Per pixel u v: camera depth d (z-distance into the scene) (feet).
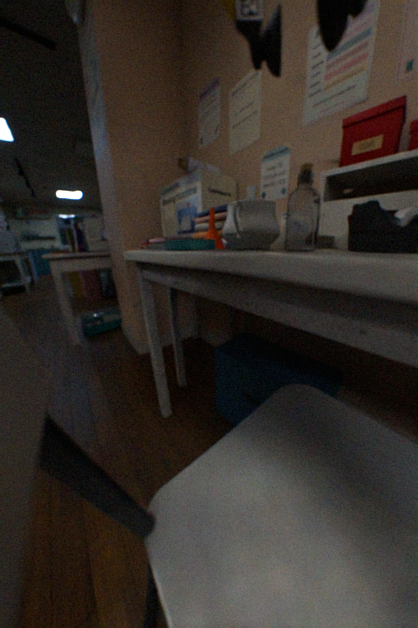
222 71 2.764
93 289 9.047
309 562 0.509
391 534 0.552
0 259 9.963
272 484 0.720
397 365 1.973
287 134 2.294
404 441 0.852
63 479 0.359
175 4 3.030
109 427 2.536
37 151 9.335
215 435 2.448
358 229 0.805
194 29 2.960
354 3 0.322
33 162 10.470
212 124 3.181
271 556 0.526
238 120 2.765
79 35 3.190
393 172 1.422
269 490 0.700
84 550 1.385
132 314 4.214
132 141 3.227
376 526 0.575
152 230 3.912
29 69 4.876
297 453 0.837
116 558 1.353
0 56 4.402
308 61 1.900
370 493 0.667
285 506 0.648
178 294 4.740
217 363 2.509
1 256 9.963
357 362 2.303
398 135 1.363
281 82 2.173
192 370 3.826
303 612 0.424
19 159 9.949
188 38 3.112
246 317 3.404
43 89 5.615
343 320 0.579
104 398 3.059
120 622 1.067
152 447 2.280
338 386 1.831
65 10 3.612
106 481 0.442
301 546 0.544
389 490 0.670
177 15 3.103
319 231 1.698
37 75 5.096
